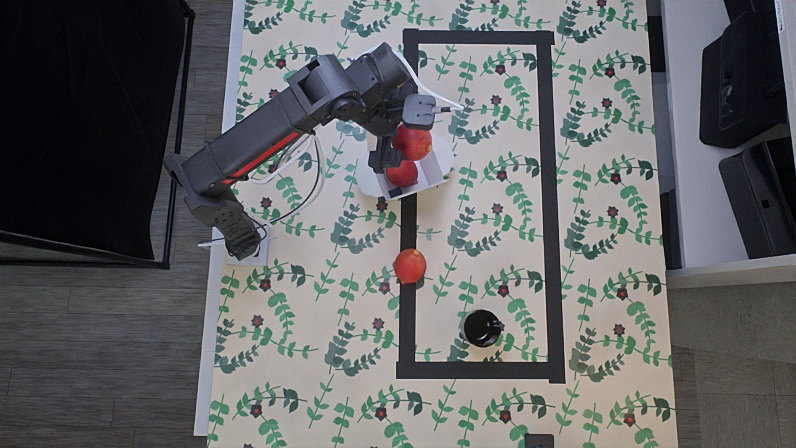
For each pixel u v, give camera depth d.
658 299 1.101
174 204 2.006
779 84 1.037
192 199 0.648
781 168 1.048
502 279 1.105
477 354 1.076
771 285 1.416
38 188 1.296
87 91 1.441
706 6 1.297
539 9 1.224
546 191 1.142
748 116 1.069
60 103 1.326
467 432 1.047
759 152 1.078
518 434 1.047
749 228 1.153
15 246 1.980
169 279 1.963
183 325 1.932
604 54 1.205
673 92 1.253
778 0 0.909
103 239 1.562
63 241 1.362
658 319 1.093
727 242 1.186
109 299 1.947
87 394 1.883
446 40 1.207
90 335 1.922
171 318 1.937
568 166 1.153
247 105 1.172
